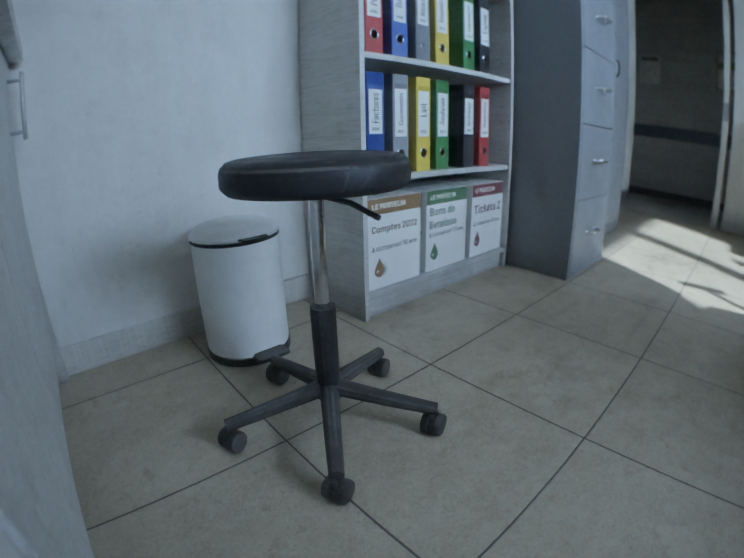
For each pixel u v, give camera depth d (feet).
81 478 2.184
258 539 1.945
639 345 3.763
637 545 1.734
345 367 2.969
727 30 7.275
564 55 4.586
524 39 4.911
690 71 11.573
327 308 2.549
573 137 4.876
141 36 2.998
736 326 3.983
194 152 3.718
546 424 2.796
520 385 3.278
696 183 12.751
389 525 2.062
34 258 2.908
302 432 2.807
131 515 1.984
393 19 3.678
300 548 1.908
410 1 3.824
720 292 5.001
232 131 3.920
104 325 3.515
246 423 2.558
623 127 7.619
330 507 2.183
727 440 2.332
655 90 12.868
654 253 6.839
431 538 1.968
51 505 1.021
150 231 3.632
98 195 3.194
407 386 3.332
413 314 4.615
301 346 3.969
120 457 2.426
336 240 4.463
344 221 4.271
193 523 2.000
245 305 3.415
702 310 4.457
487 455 2.551
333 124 4.000
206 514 2.073
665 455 2.332
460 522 2.059
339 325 4.387
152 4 2.948
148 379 3.359
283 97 4.183
